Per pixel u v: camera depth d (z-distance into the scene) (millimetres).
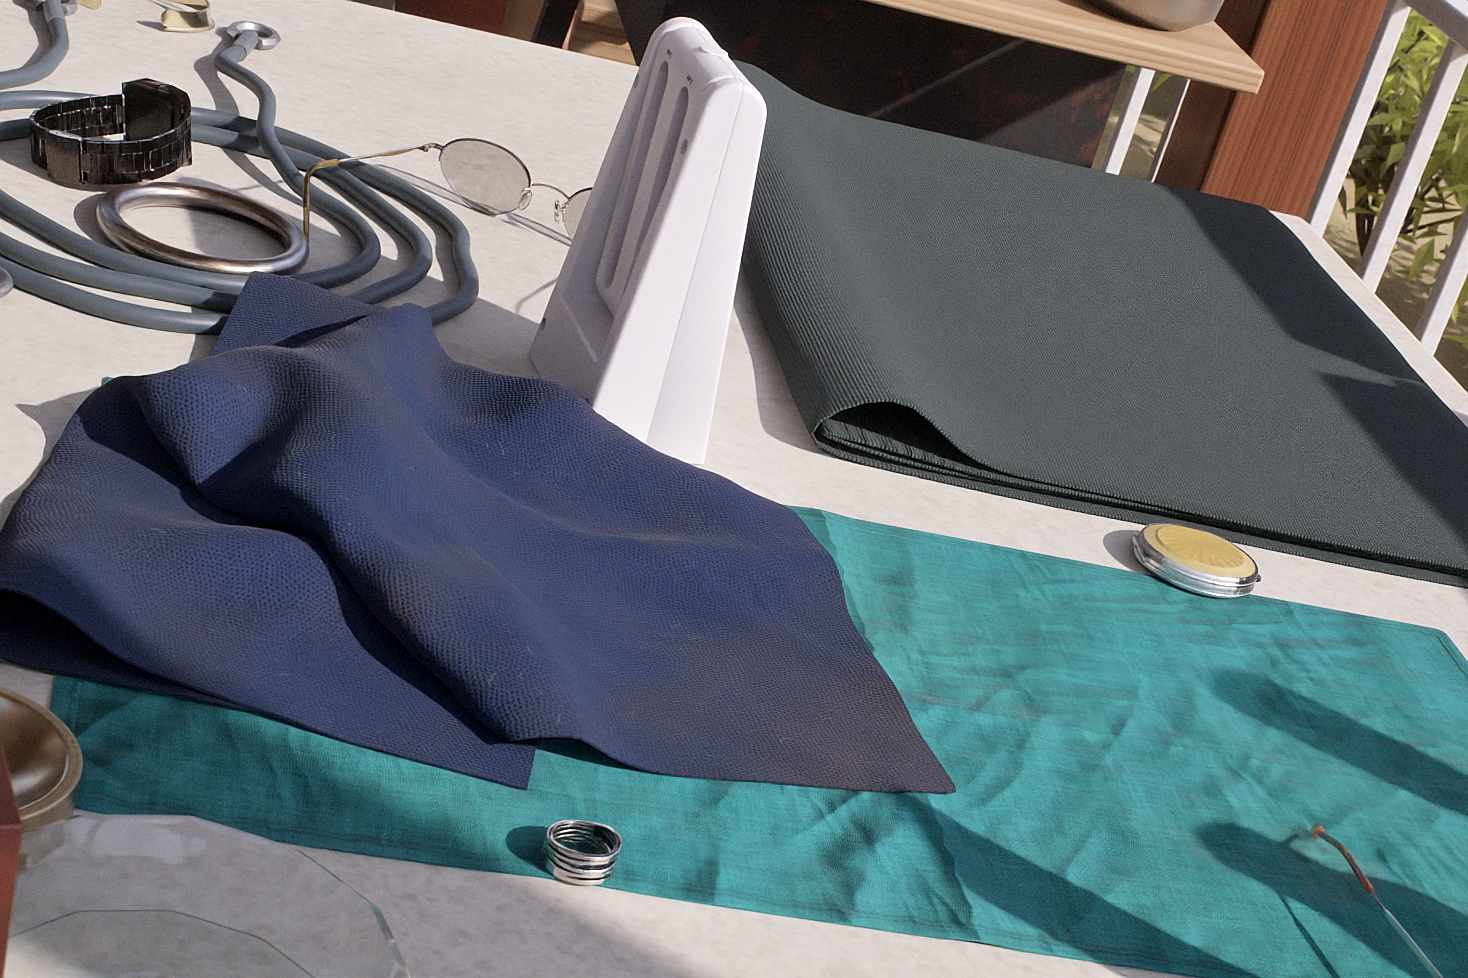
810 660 900
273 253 1104
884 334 1164
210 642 796
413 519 868
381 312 983
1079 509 1089
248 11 1399
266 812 731
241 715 772
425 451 912
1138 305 1342
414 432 913
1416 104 3911
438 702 807
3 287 976
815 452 1071
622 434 989
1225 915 824
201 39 1335
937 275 1295
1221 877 845
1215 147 2101
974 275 1312
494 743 795
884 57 1831
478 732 798
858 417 1095
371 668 814
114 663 774
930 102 1850
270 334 1000
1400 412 1294
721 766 819
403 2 3661
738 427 1072
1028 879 811
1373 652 1041
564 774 792
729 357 1139
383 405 904
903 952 757
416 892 718
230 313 1008
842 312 1166
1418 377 1361
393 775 766
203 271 1045
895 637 936
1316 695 990
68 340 973
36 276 997
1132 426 1179
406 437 905
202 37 1338
